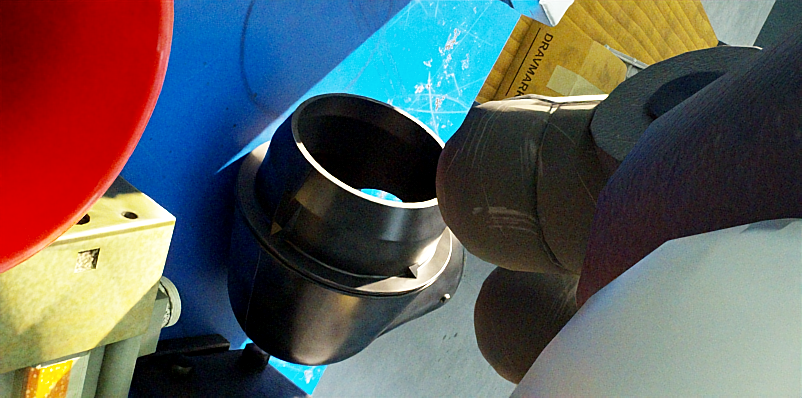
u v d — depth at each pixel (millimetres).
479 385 3306
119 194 341
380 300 389
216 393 412
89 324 327
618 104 89
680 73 89
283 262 378
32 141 237
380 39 468
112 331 339
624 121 86
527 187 93
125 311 340
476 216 97
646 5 2249
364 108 430
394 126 436
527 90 1794
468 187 97
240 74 399
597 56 1777
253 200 396
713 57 89
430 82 526
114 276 326
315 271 377
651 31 2361
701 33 2713
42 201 228
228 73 392
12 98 244
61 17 239
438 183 103
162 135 378
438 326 2741
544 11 435
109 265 321
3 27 250
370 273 386
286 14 404
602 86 1869
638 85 90
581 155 89
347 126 439
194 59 372
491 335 120
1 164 235
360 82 472
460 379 3116
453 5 507
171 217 338
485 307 122
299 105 400
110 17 229
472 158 98
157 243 337
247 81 404
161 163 386
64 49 240
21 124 240
